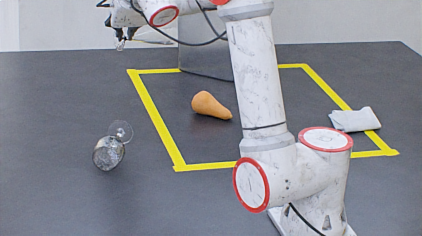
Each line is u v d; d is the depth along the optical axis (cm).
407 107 255.6
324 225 180.8
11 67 260.6
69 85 251.2
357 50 299.8
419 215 196.8
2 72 256.4
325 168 173.6
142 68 268.2
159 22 202.7
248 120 168.3
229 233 183.5
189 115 238.1
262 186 166.2
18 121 226.2
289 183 168.0
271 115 167.2
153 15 198.6
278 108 168.1
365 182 209.7
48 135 220.0
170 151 216.9
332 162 174.2
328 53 294.5
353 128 235.2
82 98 243.2
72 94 245.3
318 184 173.4
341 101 255.8
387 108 253.7
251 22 165.0
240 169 171.2
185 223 185.8
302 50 295.3
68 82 253.2
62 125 226.0
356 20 322.9
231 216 190.0
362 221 192.4
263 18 166.0
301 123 239.0
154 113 237.5
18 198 190.1
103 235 179.0
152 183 201.0
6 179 197.4
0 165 203.4
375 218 194.0
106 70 264.3
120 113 235.8
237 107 245.8
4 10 359.2
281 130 168.5
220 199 196.5
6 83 248.9
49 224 181.3
